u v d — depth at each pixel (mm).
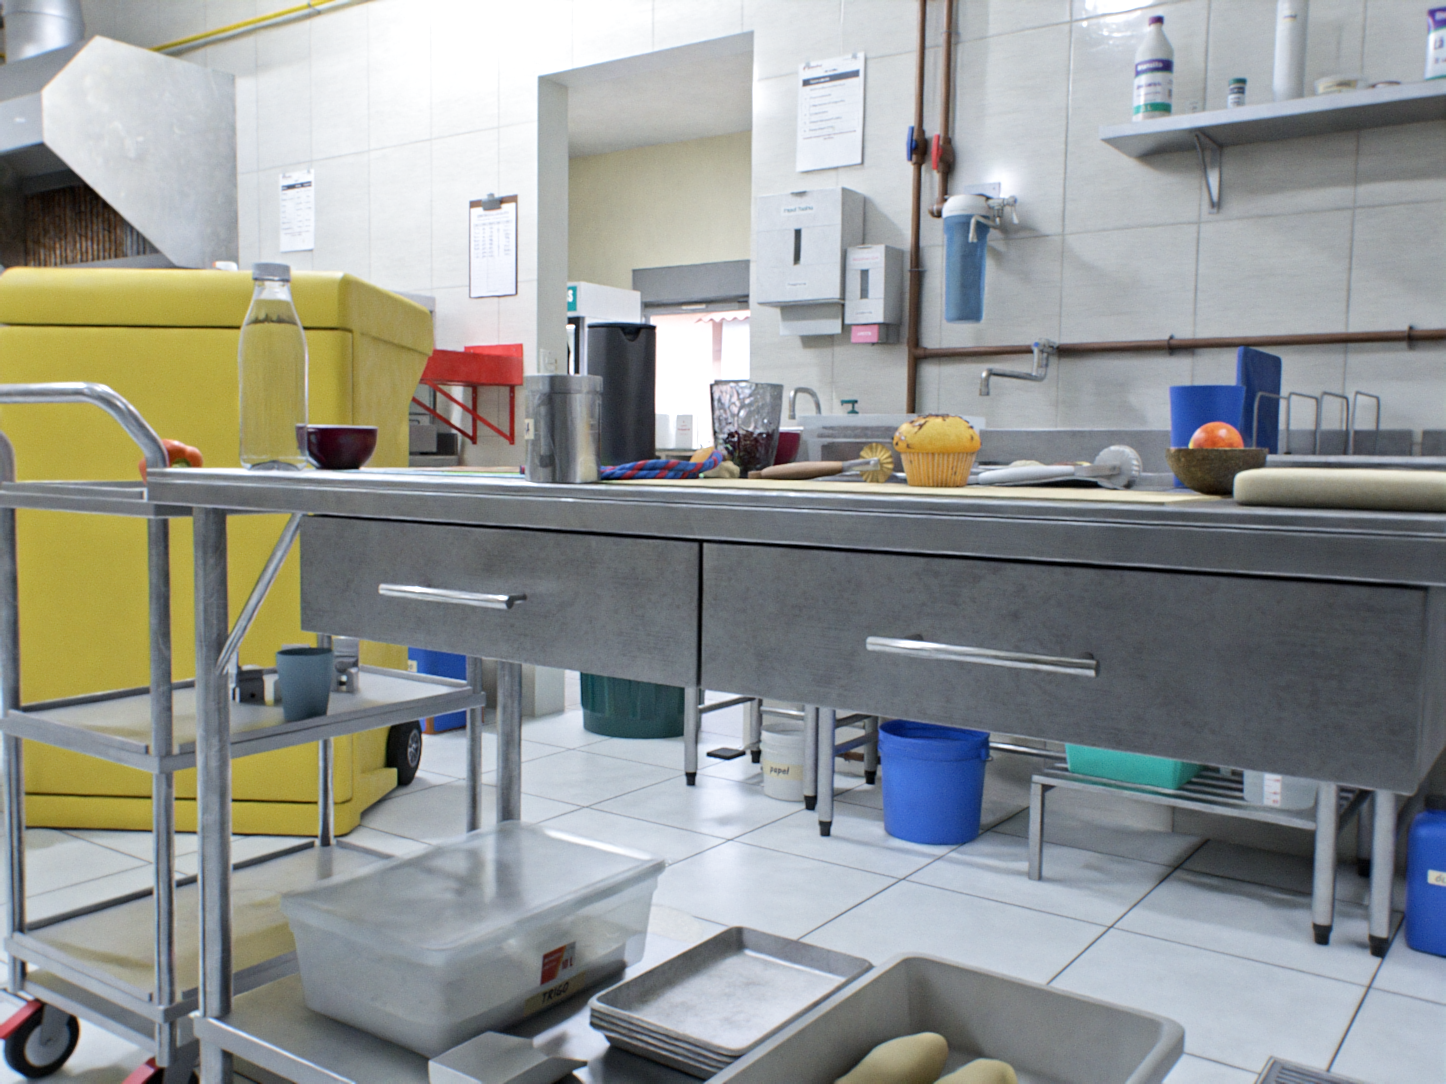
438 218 4476
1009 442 3293
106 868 2749
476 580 1215
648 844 2963
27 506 1746
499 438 4365
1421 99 2570
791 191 3492
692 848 2939
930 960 1518
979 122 3314
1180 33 3018
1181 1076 1900
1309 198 2878
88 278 2938
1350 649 783
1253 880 2784
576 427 1157
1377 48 2786
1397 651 769
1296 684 802
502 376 4206
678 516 1060
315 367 2901
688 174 7830
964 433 1110
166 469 1489
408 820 3126
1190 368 3044
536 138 4194
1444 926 2360
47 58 4747
